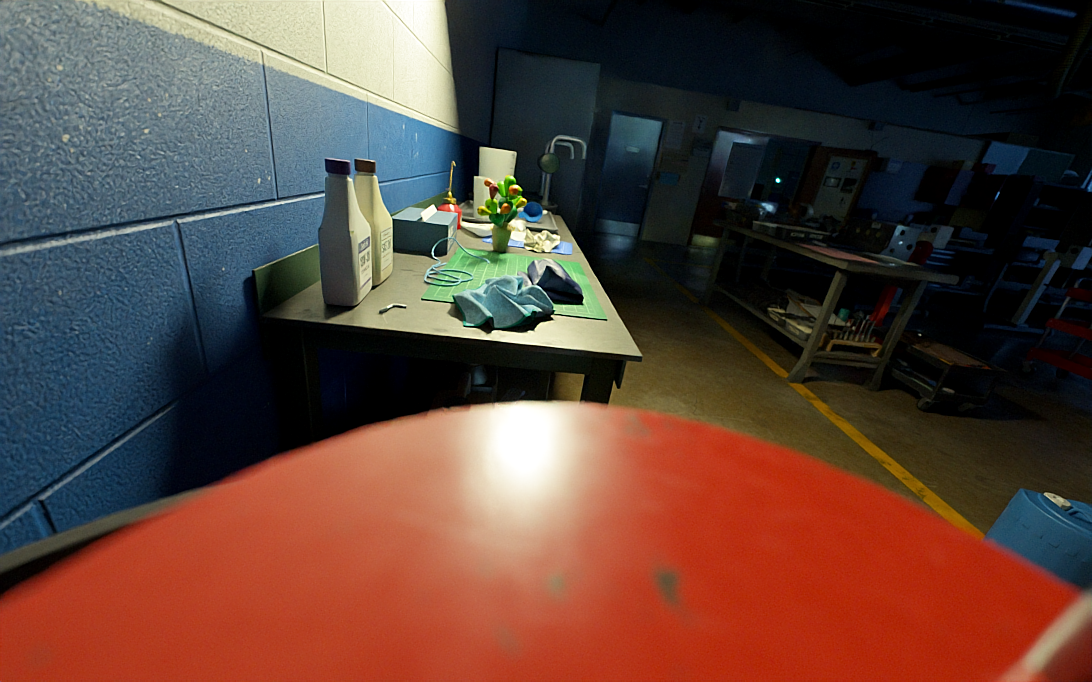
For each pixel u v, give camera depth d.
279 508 0.107
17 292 0.319
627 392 2.332
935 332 4.506
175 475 0.498
